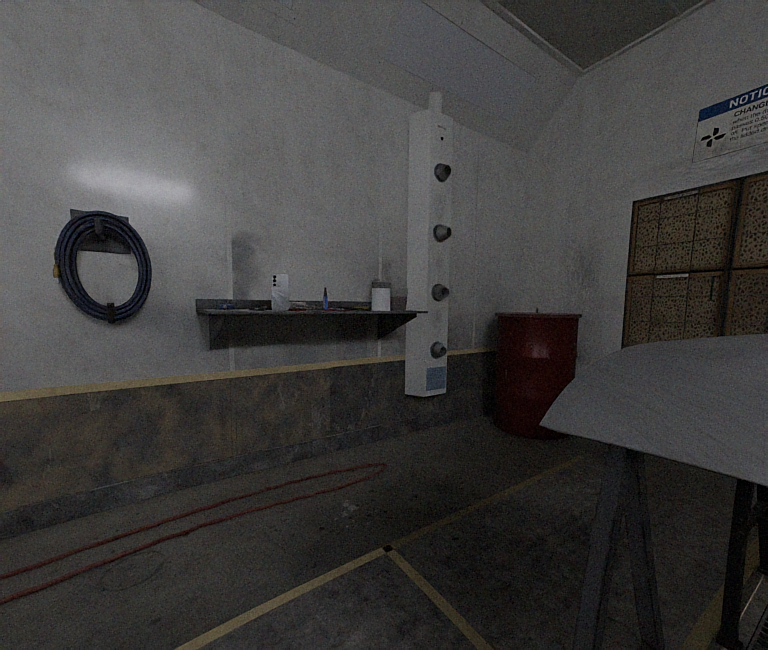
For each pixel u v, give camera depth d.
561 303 2.911
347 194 2.147
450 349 2.756
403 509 1.607
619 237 2.545
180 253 1.674
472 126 2.681
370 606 1.091
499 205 2.954
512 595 1.142
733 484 1.915
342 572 1.224
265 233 1.890
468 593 1.145
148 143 1.577
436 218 2.372
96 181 1.490
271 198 1.893
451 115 2.543
